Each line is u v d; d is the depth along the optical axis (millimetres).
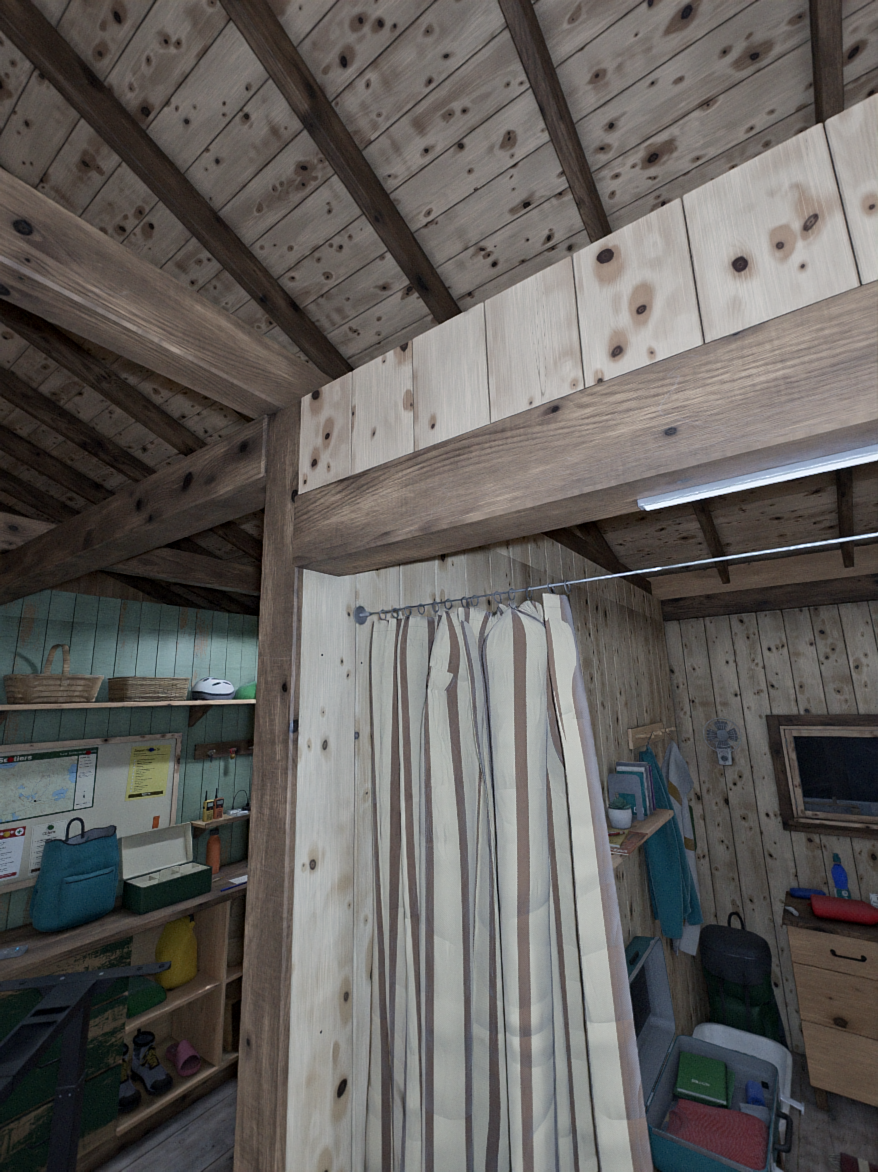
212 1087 2538
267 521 1028
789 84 1379
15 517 1981
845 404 492
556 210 1728
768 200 572
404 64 1476
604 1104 636
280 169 1763
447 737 866
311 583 983
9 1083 1323
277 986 816
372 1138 872
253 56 1517
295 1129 797
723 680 3146
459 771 856
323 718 959
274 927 840
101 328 826
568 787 708
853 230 520
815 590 2924
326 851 921
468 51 1430
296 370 1105
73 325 818
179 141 1742
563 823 814
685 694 3255
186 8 1452
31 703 2312
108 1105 2150
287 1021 807
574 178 1526
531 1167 653
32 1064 1423
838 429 499
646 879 2342
